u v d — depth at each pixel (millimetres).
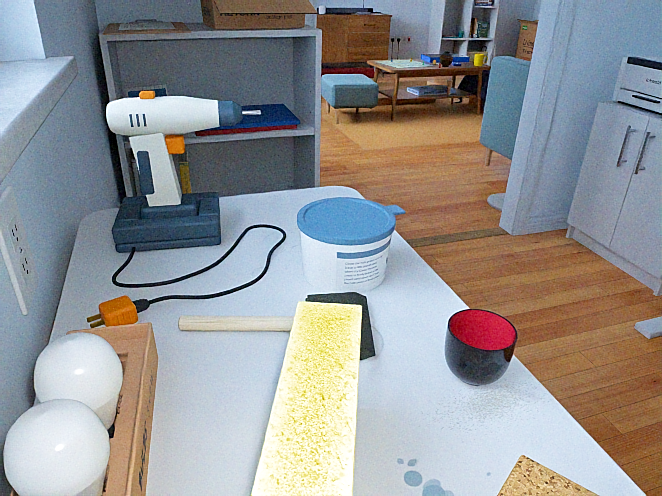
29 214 572
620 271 2147
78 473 281
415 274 640
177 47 1576
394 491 368
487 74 4566
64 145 813
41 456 270
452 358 451
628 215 2037
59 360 331
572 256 2257
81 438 283
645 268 1990
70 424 284
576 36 2033
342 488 248
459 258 2221
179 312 558
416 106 4815
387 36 5886
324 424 284
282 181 1902
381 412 436
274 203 828
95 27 1426
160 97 633
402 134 3942
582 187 2257
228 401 443
